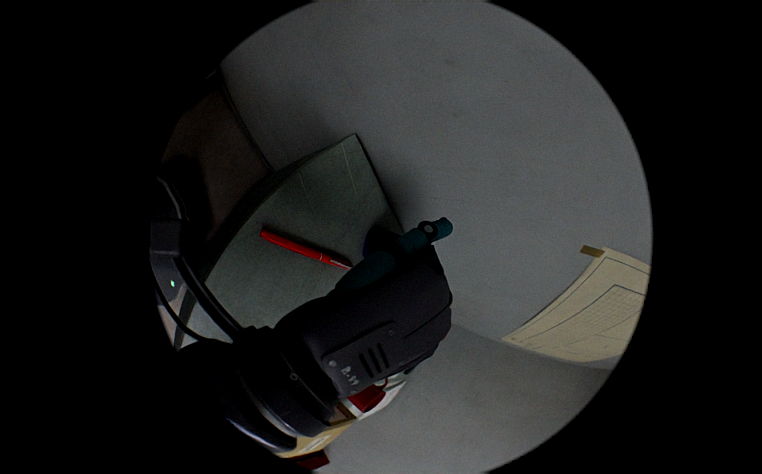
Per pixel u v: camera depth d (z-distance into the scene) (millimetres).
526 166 121
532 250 188
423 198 252
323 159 168
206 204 429
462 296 474
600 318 134
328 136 251
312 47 98
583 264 132
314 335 54
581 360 293
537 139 94
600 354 168
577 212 106
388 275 88
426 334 83
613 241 78
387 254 100
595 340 167
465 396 577
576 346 251
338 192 198
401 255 104
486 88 88
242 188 592
